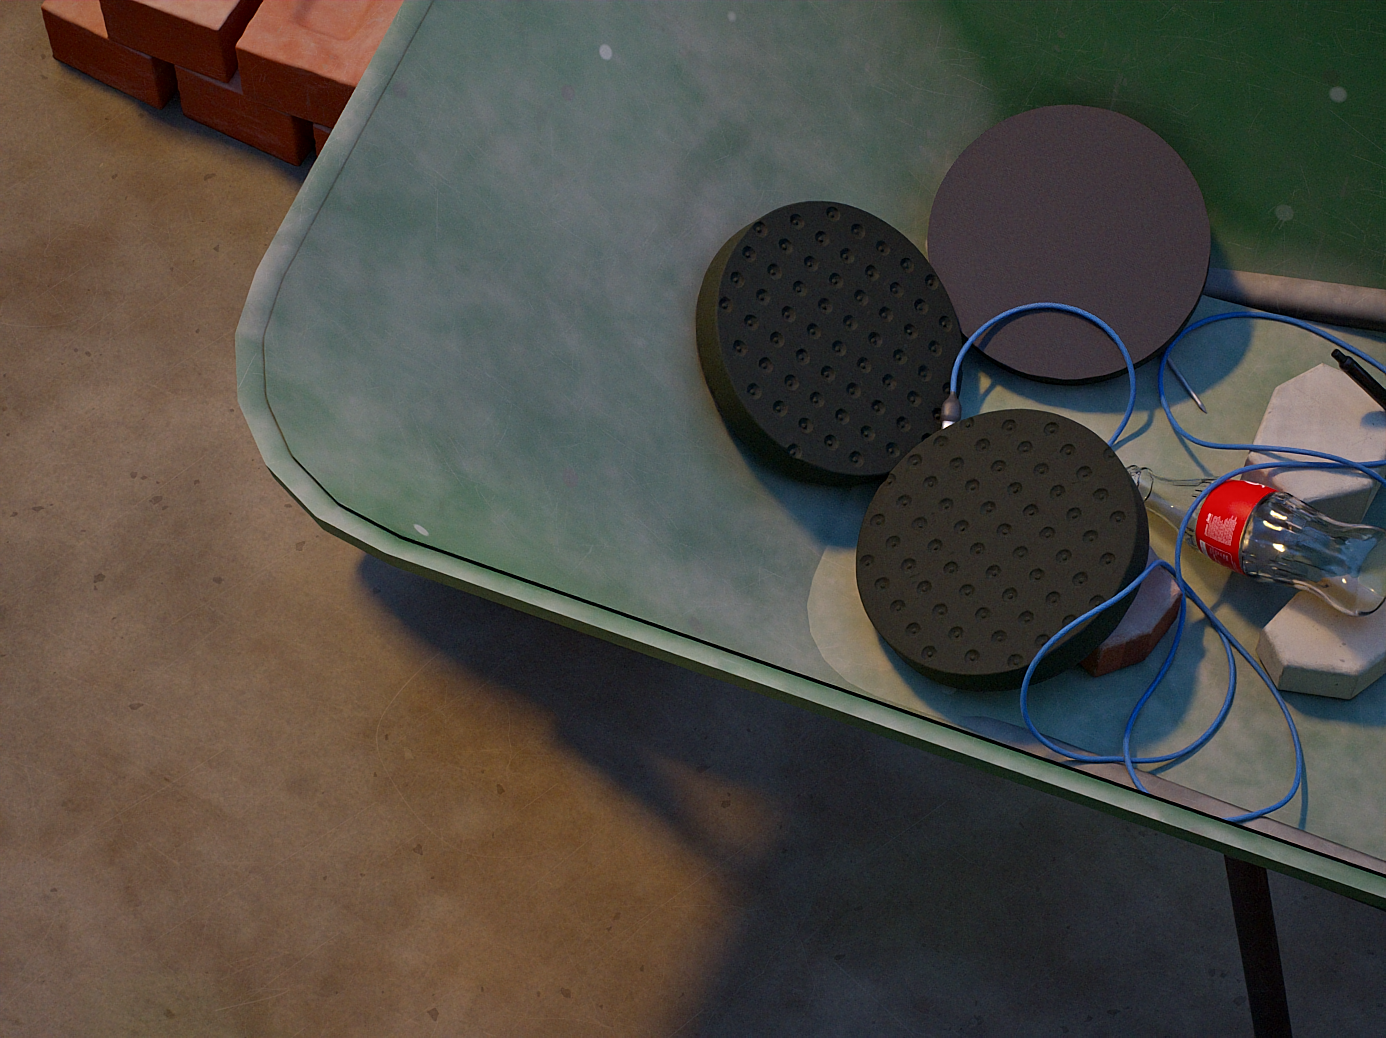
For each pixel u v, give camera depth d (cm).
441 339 195.7
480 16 200.7
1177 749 202.9
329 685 241.9
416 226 195.8
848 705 177.5
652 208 206.4
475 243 198.1
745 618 204.4
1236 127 213.6
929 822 237.2
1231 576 208.4
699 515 205.1
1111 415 213.6
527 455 197.9
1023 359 212.7
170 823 236.9
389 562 182.5
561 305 201.2
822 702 177.5
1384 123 210.0
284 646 243.3
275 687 241.8
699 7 210.9
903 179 218.4
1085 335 212.4
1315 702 204.4
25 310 256.4
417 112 196.9
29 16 269.3
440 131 197.7
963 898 234.5
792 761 239.3
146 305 256.6
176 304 256.7
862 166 216.9
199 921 233.5
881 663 205.5
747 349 205.2
